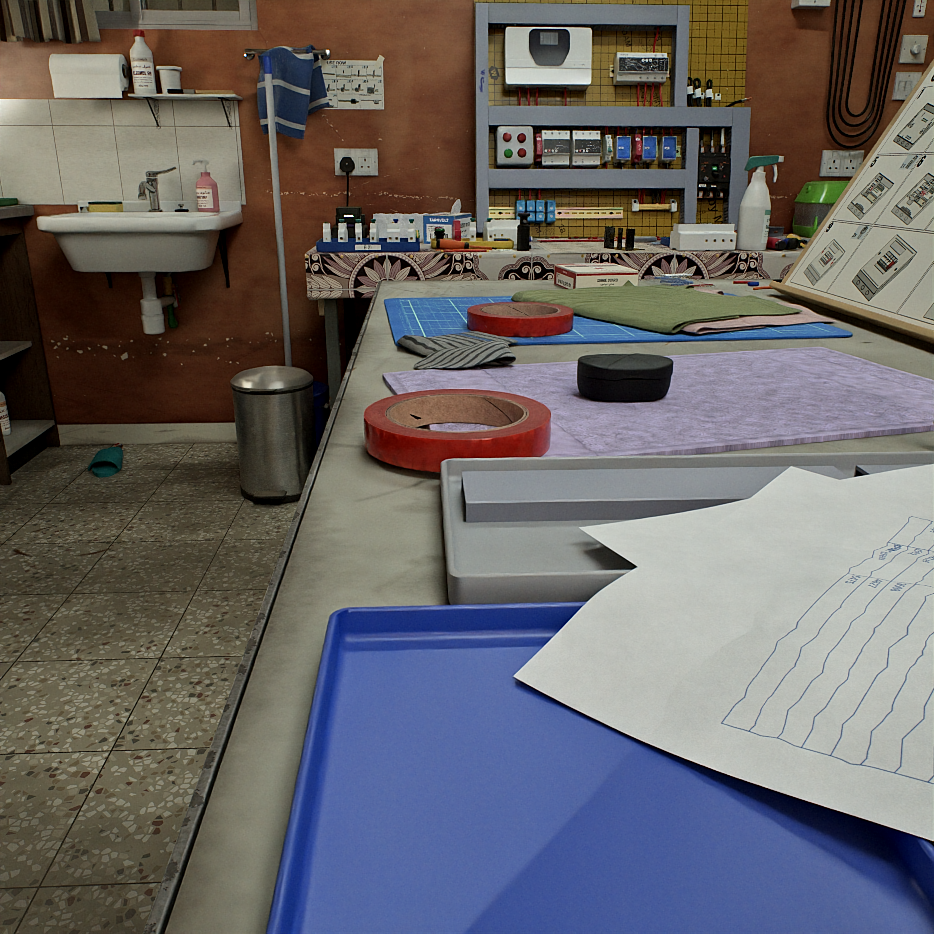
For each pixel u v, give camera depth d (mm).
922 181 896
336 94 2777
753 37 2786
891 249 887
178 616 1928
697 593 283
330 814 202
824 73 2835
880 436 508
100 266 2555
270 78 2587
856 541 330
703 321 822
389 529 375
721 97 2770
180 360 3050
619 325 856
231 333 3027
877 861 189
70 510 2527
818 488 379
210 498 2622
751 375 641
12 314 2928
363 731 232
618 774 216
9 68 2702
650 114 2709
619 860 189
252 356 3059
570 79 2666
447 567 315
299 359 3072
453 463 417
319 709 224
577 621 271
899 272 854
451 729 233
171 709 1595
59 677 1695
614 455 461
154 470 2865
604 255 2303
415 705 243
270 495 2528
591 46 2658
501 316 798
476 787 211
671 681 245
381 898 179
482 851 191
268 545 2294
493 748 225
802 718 221
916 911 176
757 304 910
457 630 278
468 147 2856
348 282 2292
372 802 206
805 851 191
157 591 2042
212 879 190
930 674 226
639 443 481
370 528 376
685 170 2741
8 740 1508
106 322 2990
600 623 270
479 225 2734
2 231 2705
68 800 1365
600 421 523
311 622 298
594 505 370
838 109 2842
